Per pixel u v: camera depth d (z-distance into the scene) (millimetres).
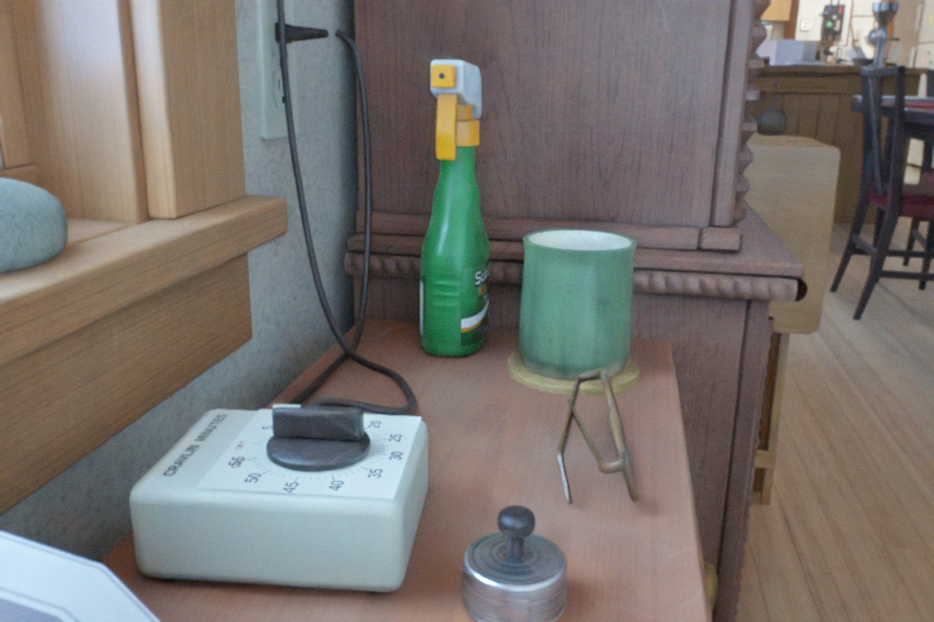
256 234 543
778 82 4836
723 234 760
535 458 488
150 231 458
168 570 356
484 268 652
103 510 473
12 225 357
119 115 471
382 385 595
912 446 2009
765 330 766
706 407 795
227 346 570
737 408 791
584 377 539
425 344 656
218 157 537
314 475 361
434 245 632
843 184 4967
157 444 525
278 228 577
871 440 2037
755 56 734
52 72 471
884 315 3103
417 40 772
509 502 438
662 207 772
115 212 488
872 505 1729
